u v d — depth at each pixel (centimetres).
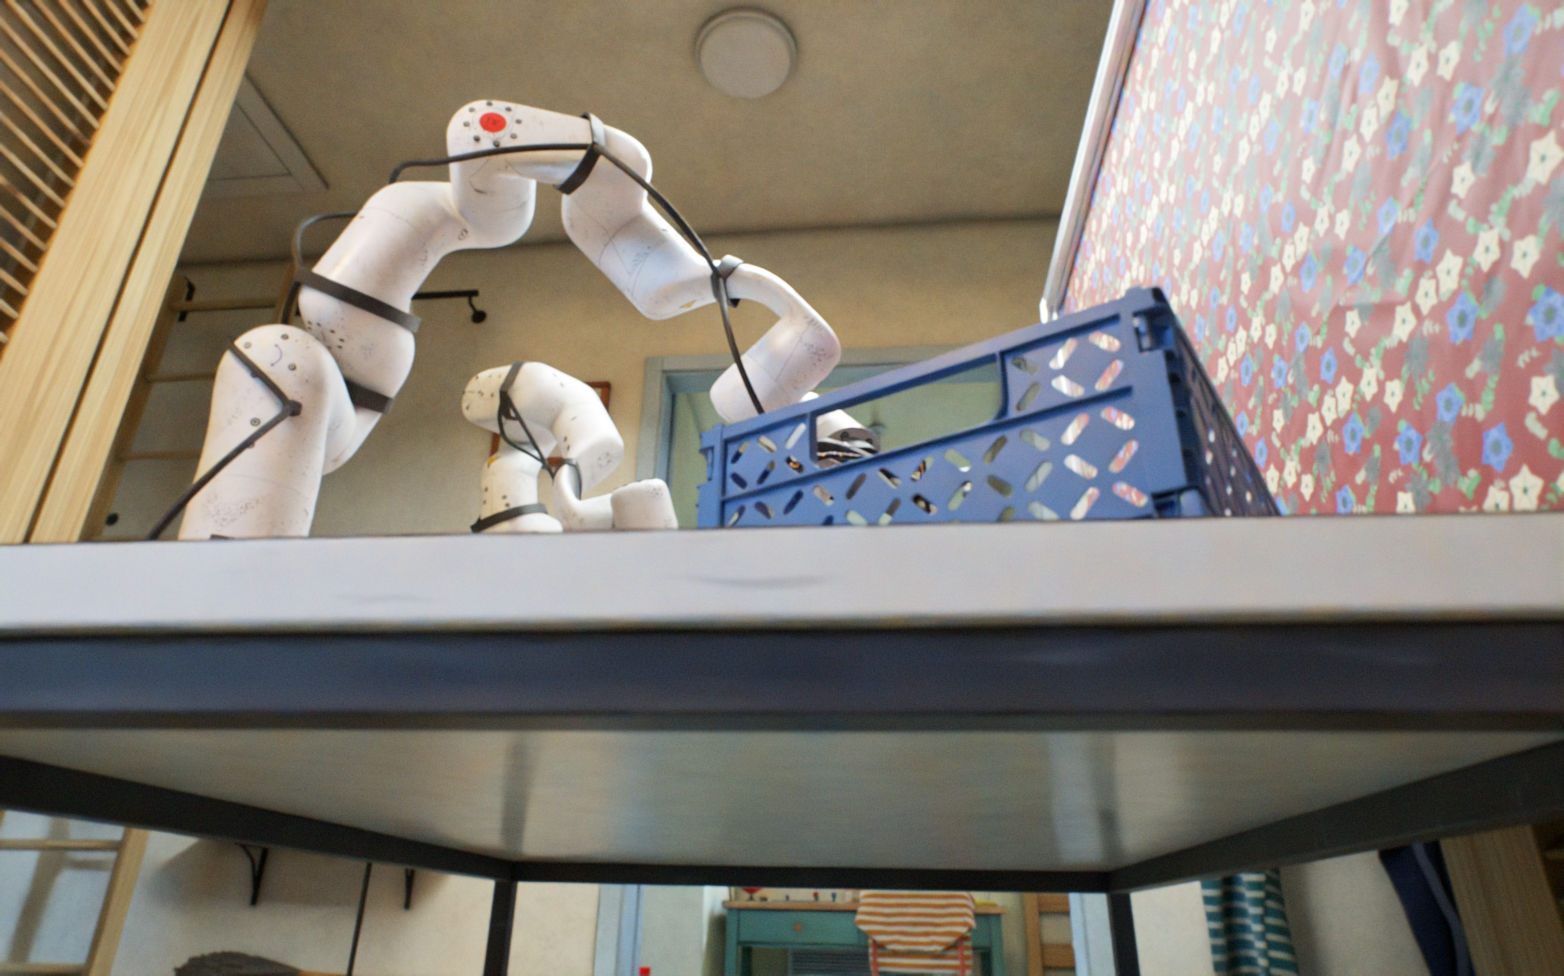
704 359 267.1
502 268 290.6
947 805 75.6
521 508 143.7
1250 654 30.7
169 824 77.7
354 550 34.8
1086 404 41.3
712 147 255.9
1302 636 30.7
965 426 373.3
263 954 213.8
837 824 90.1
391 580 34.1
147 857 225.9
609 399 266.0
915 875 144.3
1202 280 106.2
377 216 91.8
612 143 94.0
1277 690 30.1
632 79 235.8
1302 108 80.9
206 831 82.0
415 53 229.8
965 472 43.7
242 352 81.3
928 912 340.5
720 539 33.3
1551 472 52.7
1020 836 96.9
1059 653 31.4
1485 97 57.3
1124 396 40.4
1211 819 80.5
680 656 32.8
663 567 33.1
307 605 34.0
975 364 45.6
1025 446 42.3
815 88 237.2
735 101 241.5
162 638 35.2
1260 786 63.3
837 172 263.3
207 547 35.5
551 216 282.1
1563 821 65.5
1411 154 65.1
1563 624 30.0
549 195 274.0
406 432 269.1
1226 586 30.7
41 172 123.9
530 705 32.6
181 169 130.0
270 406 81.0
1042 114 242.9
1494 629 30.2
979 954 424.5
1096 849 108.7
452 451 264.8
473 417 144.6
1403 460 67.1
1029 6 214.7
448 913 213.4
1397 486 68.0
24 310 100.9
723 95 239.8
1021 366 258.3
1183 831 89.5
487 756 59.2
